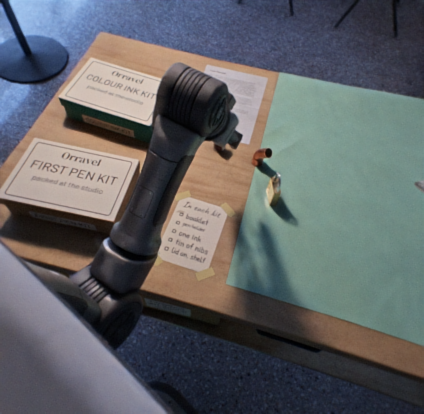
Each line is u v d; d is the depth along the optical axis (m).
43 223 0.720
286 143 0.860
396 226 0.753
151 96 0.834
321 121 0.902
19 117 2.014
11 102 2.068
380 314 0.656
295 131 0.881
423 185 0.785
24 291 0.125
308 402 1.354
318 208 0.767
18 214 0.725
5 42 2.308
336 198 0.782
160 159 0.450
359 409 1.354
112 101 0.819
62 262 0.679
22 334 0.115
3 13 2.476
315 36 2.528
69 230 0.714
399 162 0.841
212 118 0.439
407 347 0.631
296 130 0.883
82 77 0.854
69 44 2.359
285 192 0.785
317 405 1.351
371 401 1.369
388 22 2.633
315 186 0.797
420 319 0.656
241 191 0.782
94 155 0.736
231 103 0.554
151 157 0.455
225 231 0.728
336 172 0.820
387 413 1.354
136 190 0.471
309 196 0.782
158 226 0.489
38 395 0.107
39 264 0.692
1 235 0.703
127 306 0.489
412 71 2.366
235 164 0.821
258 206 0.763
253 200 0.770
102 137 0.844
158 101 0.442
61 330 0.119
